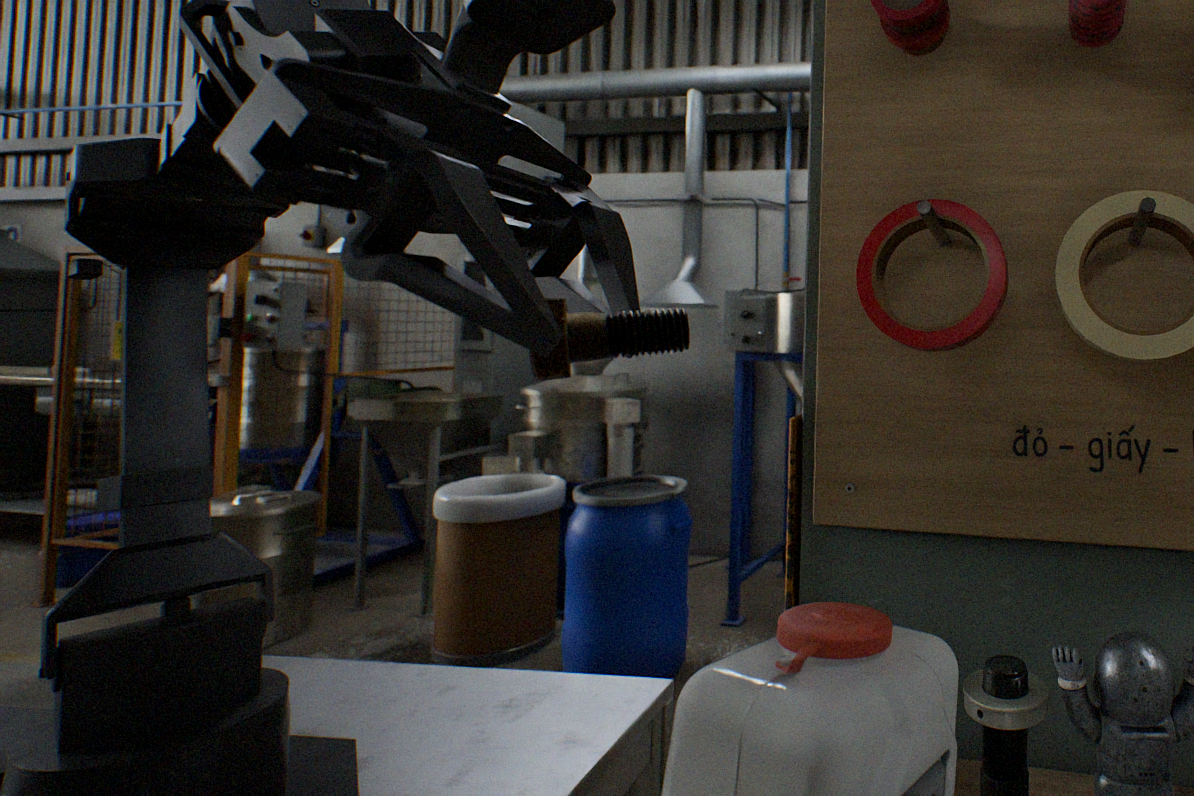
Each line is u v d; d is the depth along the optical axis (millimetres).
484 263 251
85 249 2850
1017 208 528
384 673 679
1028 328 523
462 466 3181
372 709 616
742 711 280
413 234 268
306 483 3018
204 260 529
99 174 438
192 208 494
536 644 2488
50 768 402
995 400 525
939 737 316
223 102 369
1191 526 498
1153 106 515
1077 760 522
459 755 554
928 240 539
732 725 278
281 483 3544
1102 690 418
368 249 255
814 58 580
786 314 2836
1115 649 420
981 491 524
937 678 324
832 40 559
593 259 320
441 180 247
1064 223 522
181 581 467
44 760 409
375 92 262
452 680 668
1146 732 406
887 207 546
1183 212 458
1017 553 535
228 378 2701
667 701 665
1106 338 452
